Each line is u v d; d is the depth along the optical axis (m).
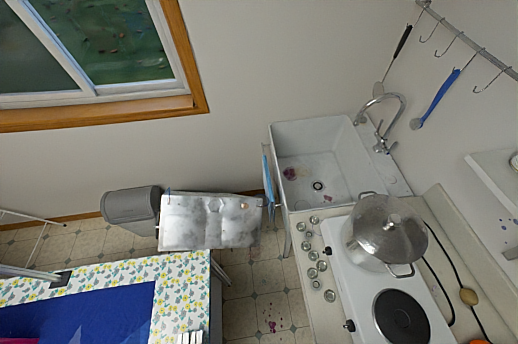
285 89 1.180
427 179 0.985
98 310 0.897
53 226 1.923
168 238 0.959
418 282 0.745
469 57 0.758
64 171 1.450
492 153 0.583
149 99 1.162
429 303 0.714
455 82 0.810
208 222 1.019
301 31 0.955
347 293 0.734
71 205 1.773
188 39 0.907
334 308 0.772
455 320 0.754
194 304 0.899
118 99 1.154
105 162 1.434
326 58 1.070
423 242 0.648
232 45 0.961
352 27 0.973
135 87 1.146
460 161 0.826
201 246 1.004
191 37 0.913
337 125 1.412
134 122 1.214
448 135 0.859
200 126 1.303
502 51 0.673
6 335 0.866
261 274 1.685
